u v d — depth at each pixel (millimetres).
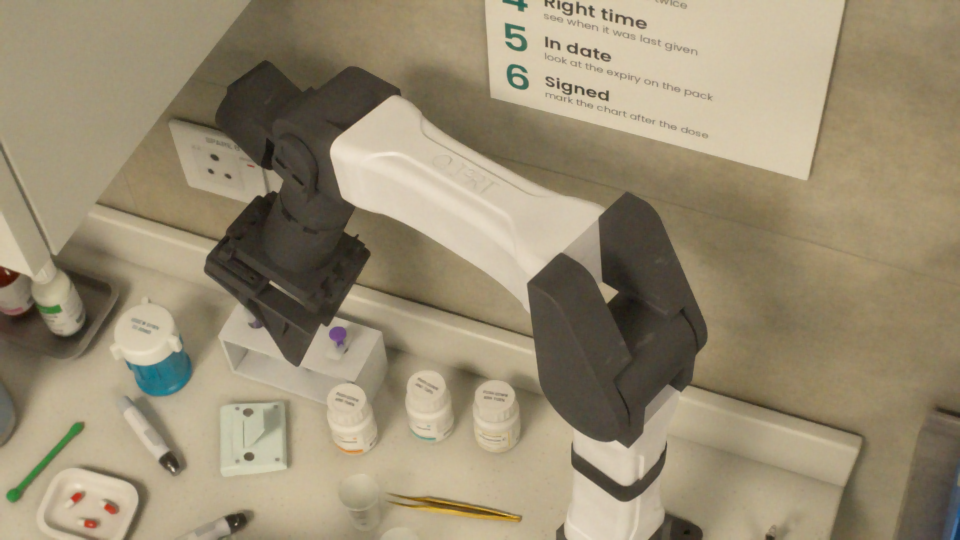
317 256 938
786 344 1015
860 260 901
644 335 736
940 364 954
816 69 772
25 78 649
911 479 969
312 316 960
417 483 1139
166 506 1134
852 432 1074
